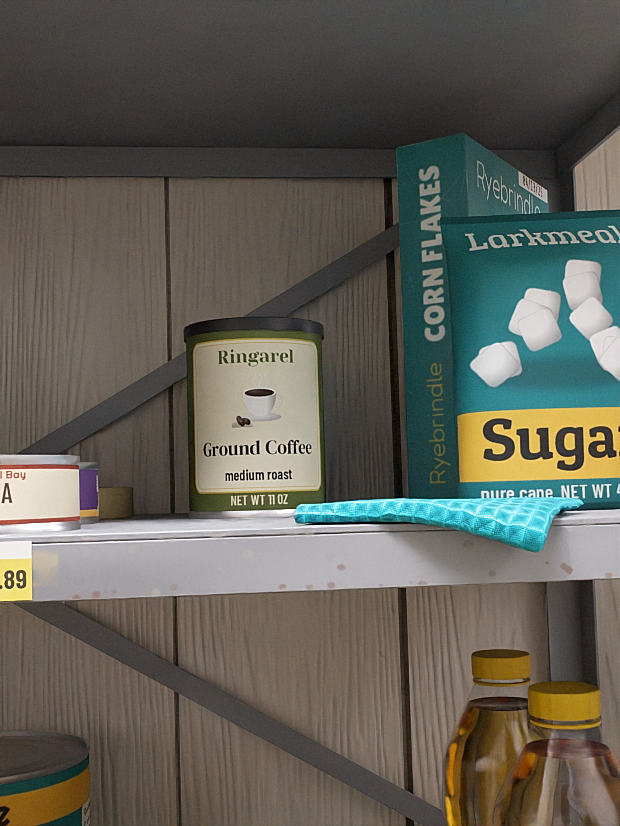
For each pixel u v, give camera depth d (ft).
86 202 3.176
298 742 3.070
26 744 2.817
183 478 3.146
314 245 3.243
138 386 3.102
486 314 2.170
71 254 3.159
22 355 3.121
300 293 3.176
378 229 3.270
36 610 3.016
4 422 3.100
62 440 3.066
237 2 2.225
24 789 2.479
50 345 3.132
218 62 2.533
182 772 3.082
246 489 2.309
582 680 3.170
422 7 2.273
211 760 3.093
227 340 2.340
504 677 2.355
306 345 2.391
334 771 3.075
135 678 3.088
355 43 2.448
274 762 3.113
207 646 3.117
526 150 3.262
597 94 2.815
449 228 2.319
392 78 2.664
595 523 1.741
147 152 3.130
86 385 3.135
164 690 3.094
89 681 3.072
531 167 3.260
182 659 3.106
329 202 3.259
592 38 2.458
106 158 3.115
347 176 3.193
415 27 2.371
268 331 2.338
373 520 1.700
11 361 3.116
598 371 2.140
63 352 3.135
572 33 2.427
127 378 3.150
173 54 2.480
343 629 3.165
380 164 3.207
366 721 3.152
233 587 1.668
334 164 3.191
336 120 2.957
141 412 3.147
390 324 3.257
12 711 3.042
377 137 3.111
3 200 3.148
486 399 2.161
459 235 2.285
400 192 2.634
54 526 1.771
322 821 3.116
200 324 2.376
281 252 3.230
